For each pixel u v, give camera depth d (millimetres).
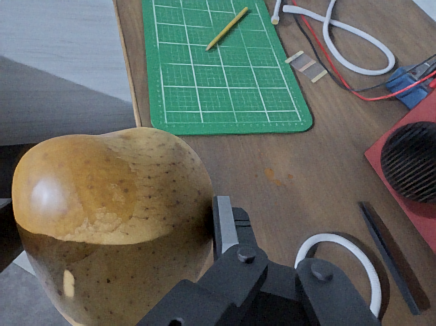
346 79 494
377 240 327
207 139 374
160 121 372
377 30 594
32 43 914
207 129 378
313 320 61
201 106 399
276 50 501
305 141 401
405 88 439
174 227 101
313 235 323
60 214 90
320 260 76
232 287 66
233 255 77
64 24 888
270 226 320
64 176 91
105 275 93
